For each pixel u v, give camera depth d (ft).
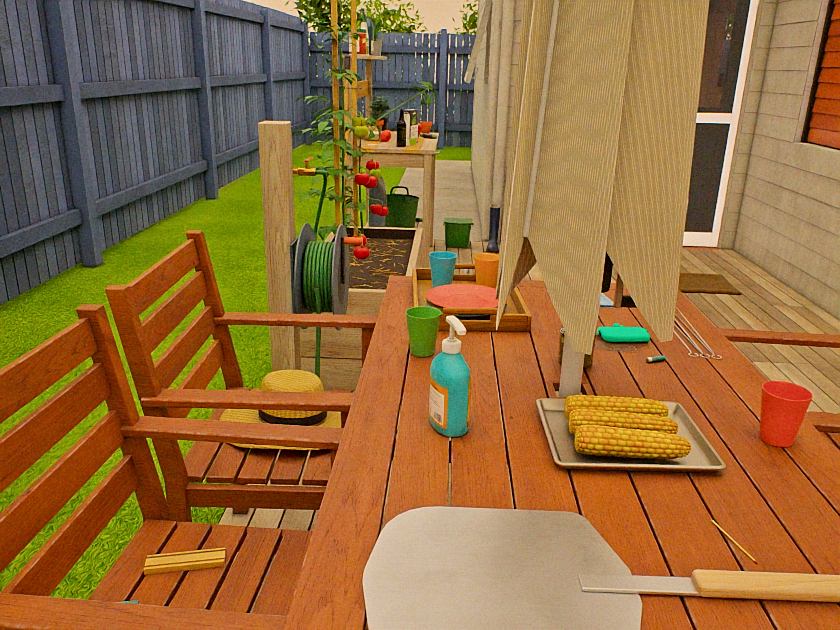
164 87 19.277
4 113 12.676
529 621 2.635
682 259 17.187
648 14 3.468
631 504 3.368
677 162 3.723
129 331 4.748
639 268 3.854
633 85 3.556
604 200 3.595
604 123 3.506
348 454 3.746
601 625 2.624
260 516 7.178
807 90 14.850
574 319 3.846
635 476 3.600
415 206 16.153
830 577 2.810
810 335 6.312
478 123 25.630
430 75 37.435
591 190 3.627
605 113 3.492
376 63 37.367
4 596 3.072
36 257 13.835
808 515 3.312
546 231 3.884
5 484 3.448
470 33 38.957
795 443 3.951
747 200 17.490
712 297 14.368
